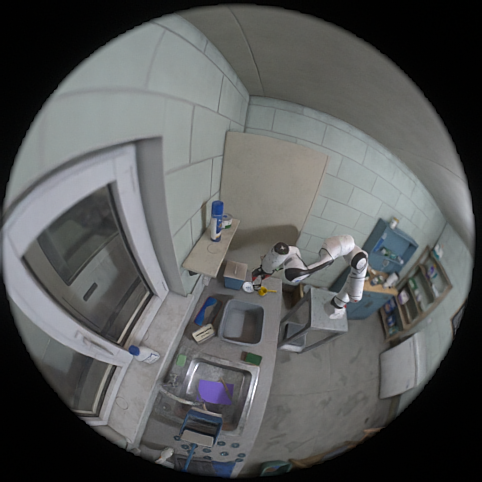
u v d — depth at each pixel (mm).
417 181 642
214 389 615
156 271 578
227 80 413
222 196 930
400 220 1005
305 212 859
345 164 967
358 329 1614
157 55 86
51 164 55
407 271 1315
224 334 827
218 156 708
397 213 984
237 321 912
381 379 685
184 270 671
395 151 589
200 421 329
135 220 394
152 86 153
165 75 156
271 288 1167
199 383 633
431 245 862
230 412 487
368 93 199
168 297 738
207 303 992
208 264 645
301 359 1352
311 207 830
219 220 685
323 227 1402
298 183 765
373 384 711
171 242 506
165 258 578
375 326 1593
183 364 612
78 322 187
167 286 742
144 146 302
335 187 1126
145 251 480
